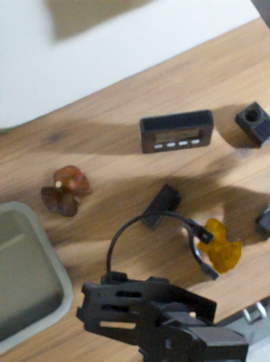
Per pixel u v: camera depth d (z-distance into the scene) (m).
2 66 0.851
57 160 0.996
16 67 0.869
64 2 0.790
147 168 0.985
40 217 0.962
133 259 0.932
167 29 0.972
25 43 0.828
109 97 1.034
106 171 0.986
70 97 1.020
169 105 1.024
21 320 0.904
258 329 1.756
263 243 0.933
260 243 0.934
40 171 0.991
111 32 0.903
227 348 0.470
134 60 1.010
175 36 1.004
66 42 0.871
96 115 1.023
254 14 1.068
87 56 0.931
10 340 0.800
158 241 0.941
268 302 1.547
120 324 0.898
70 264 0.933
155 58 1.039
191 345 0.472
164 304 0.569
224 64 1.048
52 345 0.892
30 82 0.921
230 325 1.762
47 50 0.867
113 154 0.996
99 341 0.891
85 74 0.976
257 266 0.921
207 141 0.970
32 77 0.911
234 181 0.971
